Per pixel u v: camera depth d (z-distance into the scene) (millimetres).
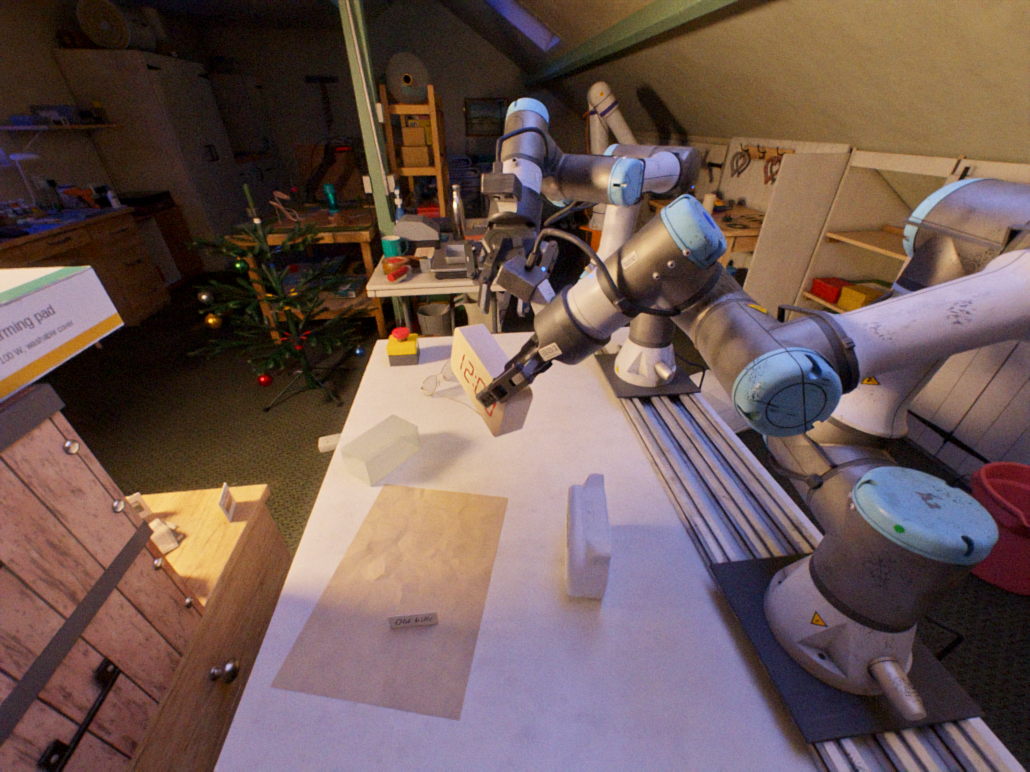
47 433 386
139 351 2712
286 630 492
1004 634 1215
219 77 4916
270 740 405
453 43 5382
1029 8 1025
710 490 658
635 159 572
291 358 2627
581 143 6194
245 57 5204
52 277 426
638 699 433
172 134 3488
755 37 1808
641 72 2996
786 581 452
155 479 1748
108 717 431
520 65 5423
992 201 316
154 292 3189
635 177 582
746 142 2844
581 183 610
